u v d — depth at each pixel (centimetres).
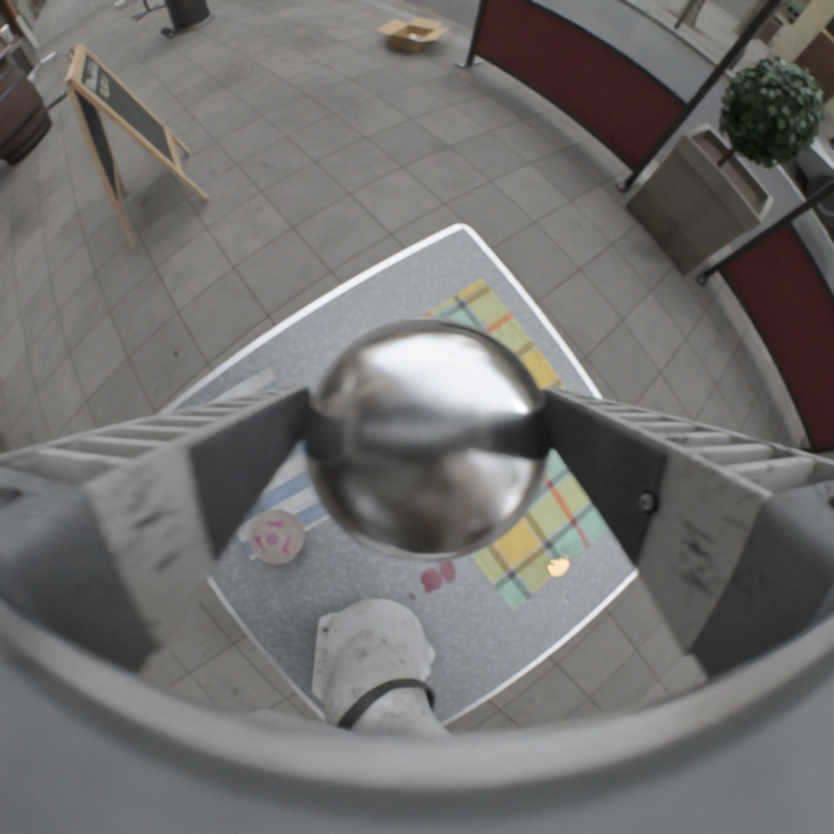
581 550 54.0
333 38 170.9
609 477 5.8
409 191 146.2
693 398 142.0
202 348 127.1
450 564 52.2
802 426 137.6
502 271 62.2
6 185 133.1
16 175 135.2
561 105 152.9
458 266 60.5
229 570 49.1
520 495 7.8
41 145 141.4
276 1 186.1
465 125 158.1
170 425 5.7
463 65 169.9
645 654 120.0
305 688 46.6
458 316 58.8
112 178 105.5
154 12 187.9
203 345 127.3
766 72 47.4
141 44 169.5
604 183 159.8
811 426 131.5
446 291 59.5
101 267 128.9
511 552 53.2
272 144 146.7
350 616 46.7
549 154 159.5
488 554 52.9
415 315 58.3
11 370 115.4
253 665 108.6
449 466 7.3
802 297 105.6
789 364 131.7
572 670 117.3
